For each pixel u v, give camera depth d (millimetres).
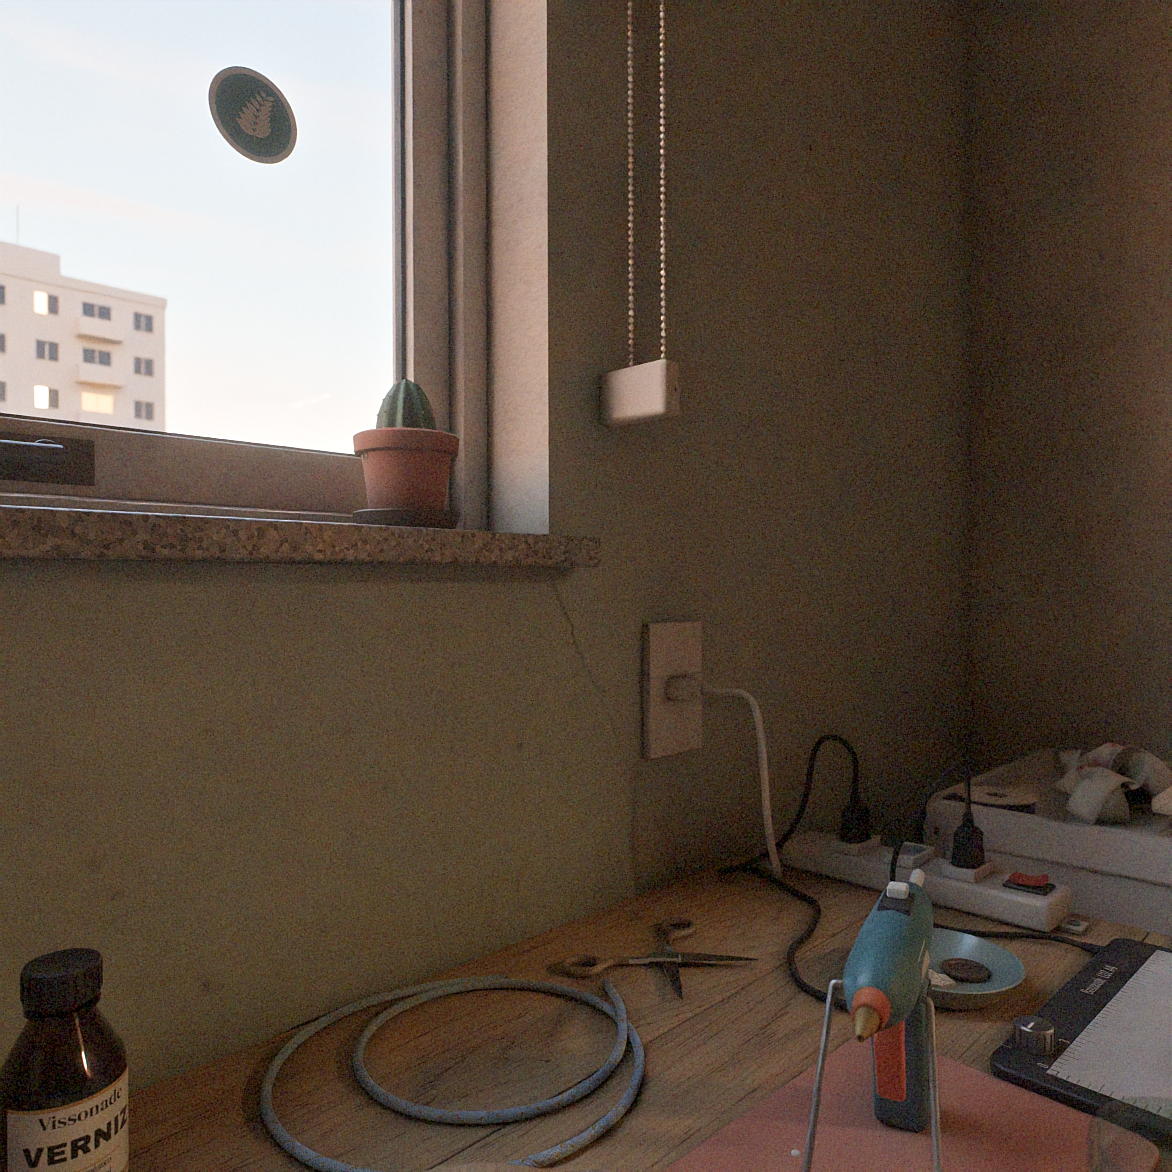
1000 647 1271
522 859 670
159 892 481
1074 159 1198
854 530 1046
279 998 530
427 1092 453
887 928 374
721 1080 463
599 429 730
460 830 628
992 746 1280
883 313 1099
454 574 624
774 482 921
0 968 428
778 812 927
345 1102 445
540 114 693
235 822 511
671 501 798
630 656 758
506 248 723
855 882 759
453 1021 527
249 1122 429
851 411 1040
